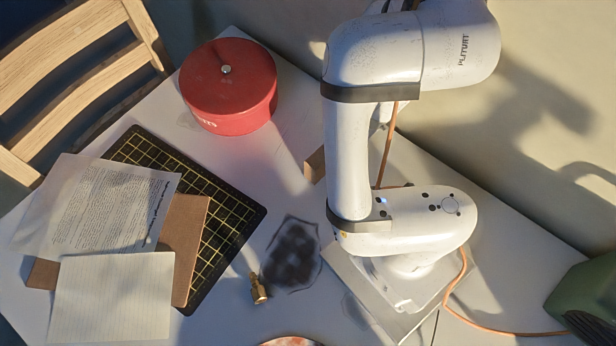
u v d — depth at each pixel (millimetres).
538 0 472
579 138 573
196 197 779
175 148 834
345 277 700
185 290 705
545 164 652
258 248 743
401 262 584
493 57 377
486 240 743
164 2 1188
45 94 1791
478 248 737
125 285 710
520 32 516
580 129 561
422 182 794
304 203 779
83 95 819
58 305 703
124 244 741
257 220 762
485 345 668
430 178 798
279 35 901
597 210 650
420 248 466
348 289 703
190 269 721
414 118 794
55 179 804
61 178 803
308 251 738
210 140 841
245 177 804
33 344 678
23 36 682
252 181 800
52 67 745
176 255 732
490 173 762
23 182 793
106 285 712
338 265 709
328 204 472
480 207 770
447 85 397
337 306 697
